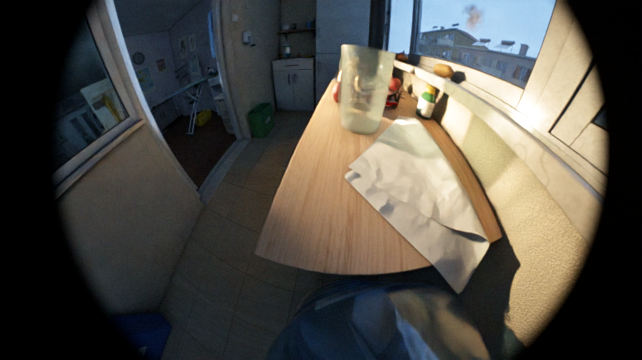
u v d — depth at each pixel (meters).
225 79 1.069
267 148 1.479
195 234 0.615
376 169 0.208
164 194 0.430
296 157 0.229
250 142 1.557
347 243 0.128
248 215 0.872
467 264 0.073
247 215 0.870
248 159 1.334
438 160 0.198
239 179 1.125
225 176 1.130
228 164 1.251
